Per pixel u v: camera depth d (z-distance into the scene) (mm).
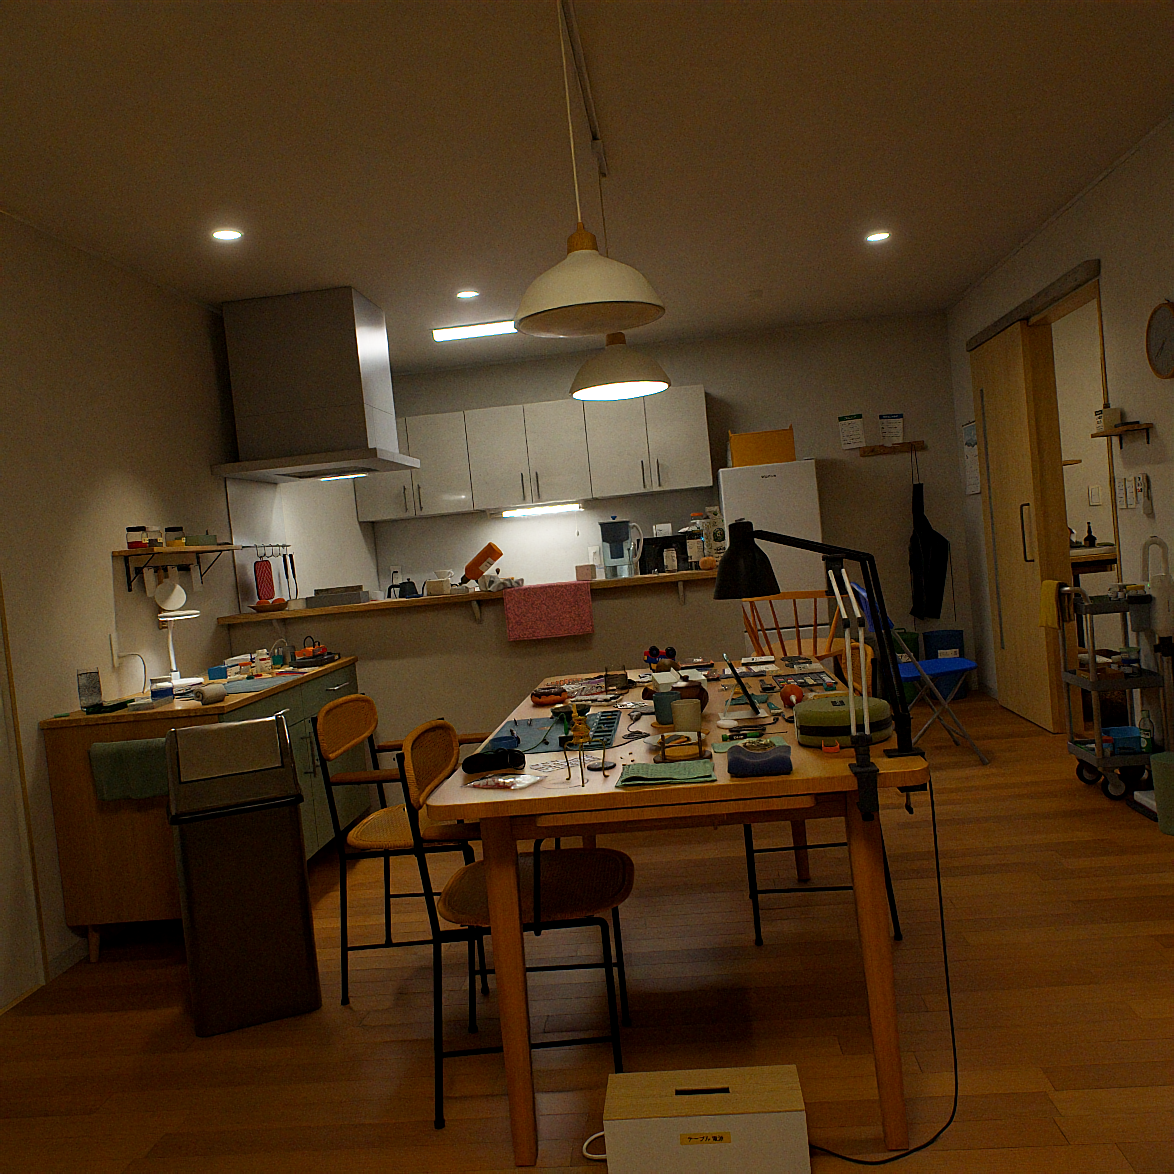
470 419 6449
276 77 2603
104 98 2624
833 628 5287
